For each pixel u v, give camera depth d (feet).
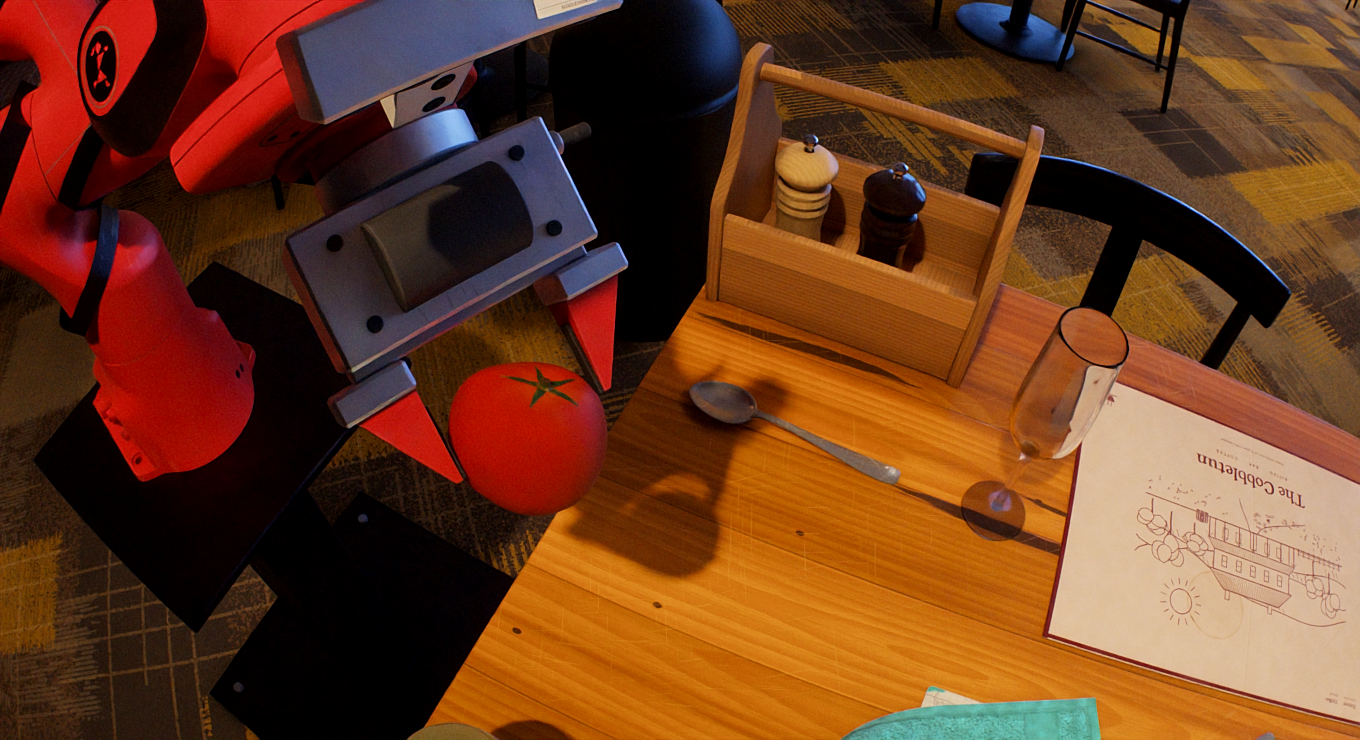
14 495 4.576
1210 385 2.402
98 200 1.663
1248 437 2.254
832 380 2.369
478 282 0.949
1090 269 6.373
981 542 2.036
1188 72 9.320
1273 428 2.287
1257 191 7.506
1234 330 3.055
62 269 1.545
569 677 1.793
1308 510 2.064
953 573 1.979
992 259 2.056
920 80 8.207
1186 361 2.467
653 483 2.136
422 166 0.912
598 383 1.095
